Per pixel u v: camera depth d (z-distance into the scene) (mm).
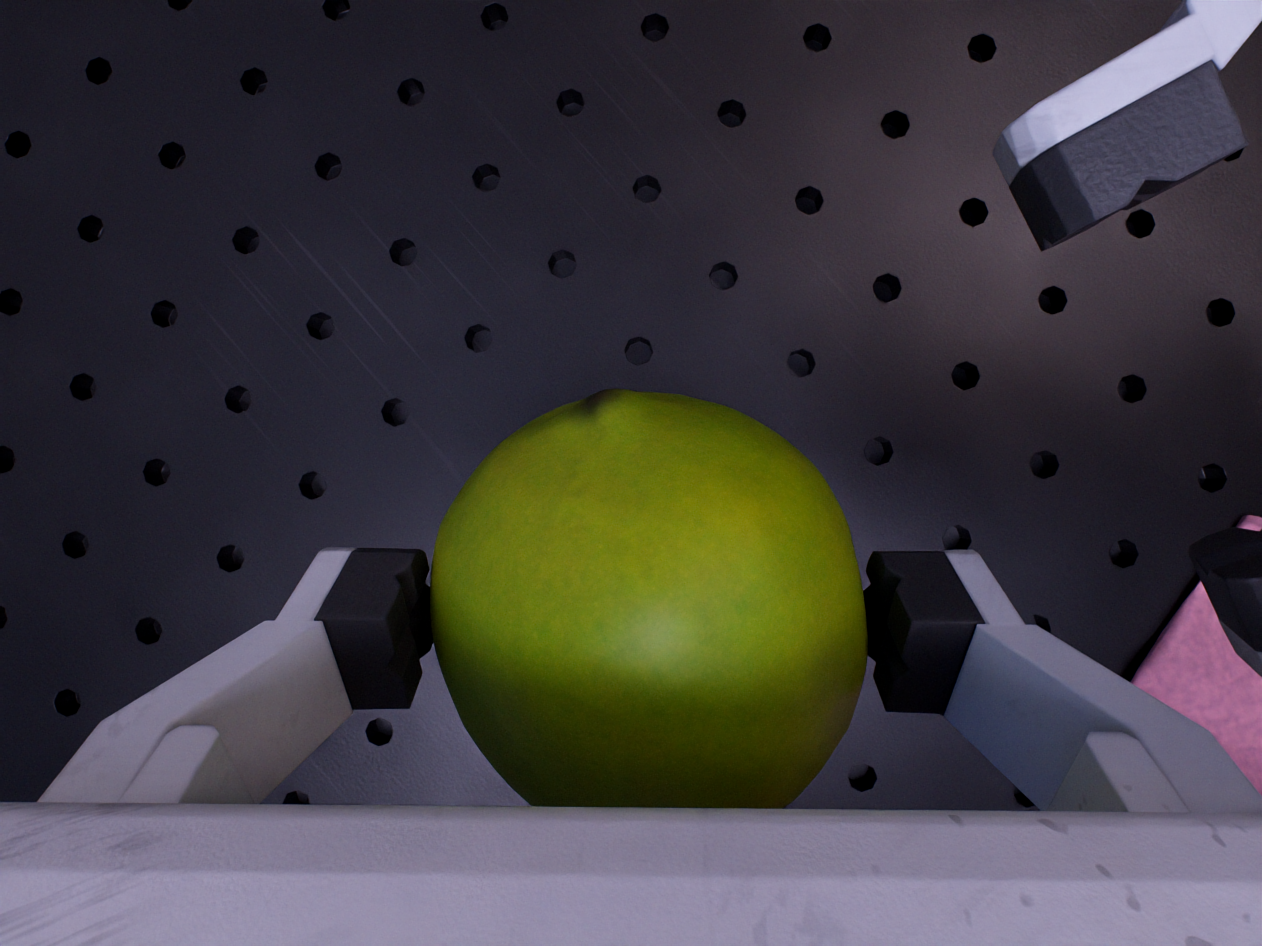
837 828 57
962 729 95
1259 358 303
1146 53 71
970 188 307
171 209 317
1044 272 306
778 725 83
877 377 308
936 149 307
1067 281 305
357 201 314
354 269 314
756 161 309
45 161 318
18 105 319
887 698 97
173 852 55
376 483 314
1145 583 304
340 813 58
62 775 69
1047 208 79
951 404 307
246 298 316
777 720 83
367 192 314
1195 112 70
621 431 93
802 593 84
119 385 317
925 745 307
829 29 308
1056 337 305
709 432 93
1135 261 305
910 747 307
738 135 309
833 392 308
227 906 51
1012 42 306
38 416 318
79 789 68
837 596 88
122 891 52
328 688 93
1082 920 50
